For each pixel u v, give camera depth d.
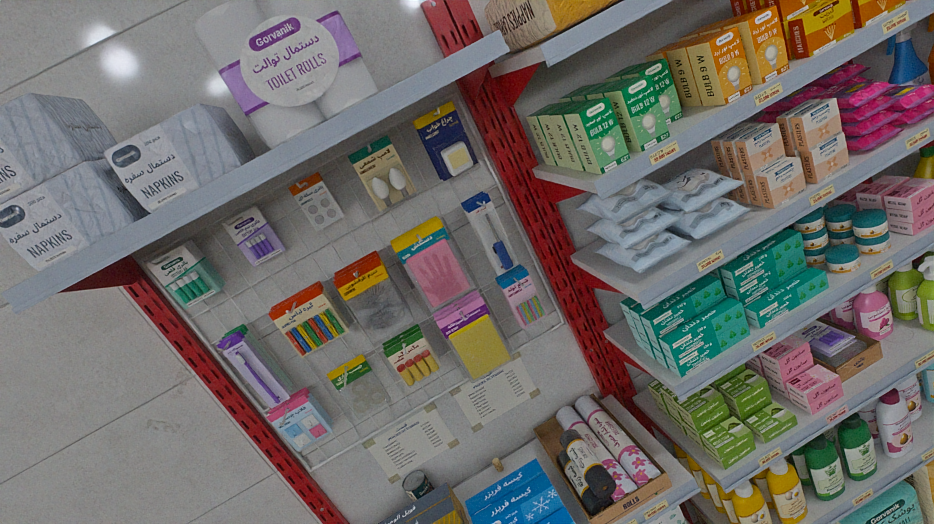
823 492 1.255
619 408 1.383
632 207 0.985
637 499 1.094
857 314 1.239
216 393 1.176
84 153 0.756
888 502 1.337
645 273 1.044
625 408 1.479
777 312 1.108
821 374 1.163
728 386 1.216
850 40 0.941
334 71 0.784
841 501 1.256
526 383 1.401
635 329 1.204
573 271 1.309
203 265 1.055
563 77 1.185
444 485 1.291
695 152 1.325
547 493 1.103
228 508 1.295
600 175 0.918
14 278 1.035
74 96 0.971
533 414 1.439
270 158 0.762
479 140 1.166
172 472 1.233
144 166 0.760
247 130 1.059
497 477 1.370
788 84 0.936
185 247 1.016
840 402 1.152
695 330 1.069
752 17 0.904
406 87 0.779
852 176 1.032
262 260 1.105
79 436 1.155
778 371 1.192
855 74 1.161
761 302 1.116
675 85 1.052
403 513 1.271
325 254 1.170
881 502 1.342
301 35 0.760
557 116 0.962
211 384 1.167
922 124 1.050
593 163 0.924
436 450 1.393
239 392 1.200
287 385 1.192
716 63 0.908
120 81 0.982
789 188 1.024
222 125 0.805
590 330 1.373
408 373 1.200
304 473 1.296
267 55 0.756
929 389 1.342
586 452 1.160
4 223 0.738
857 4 0.946
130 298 1.097
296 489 1.297
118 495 1.216
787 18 0.963
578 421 1.320
